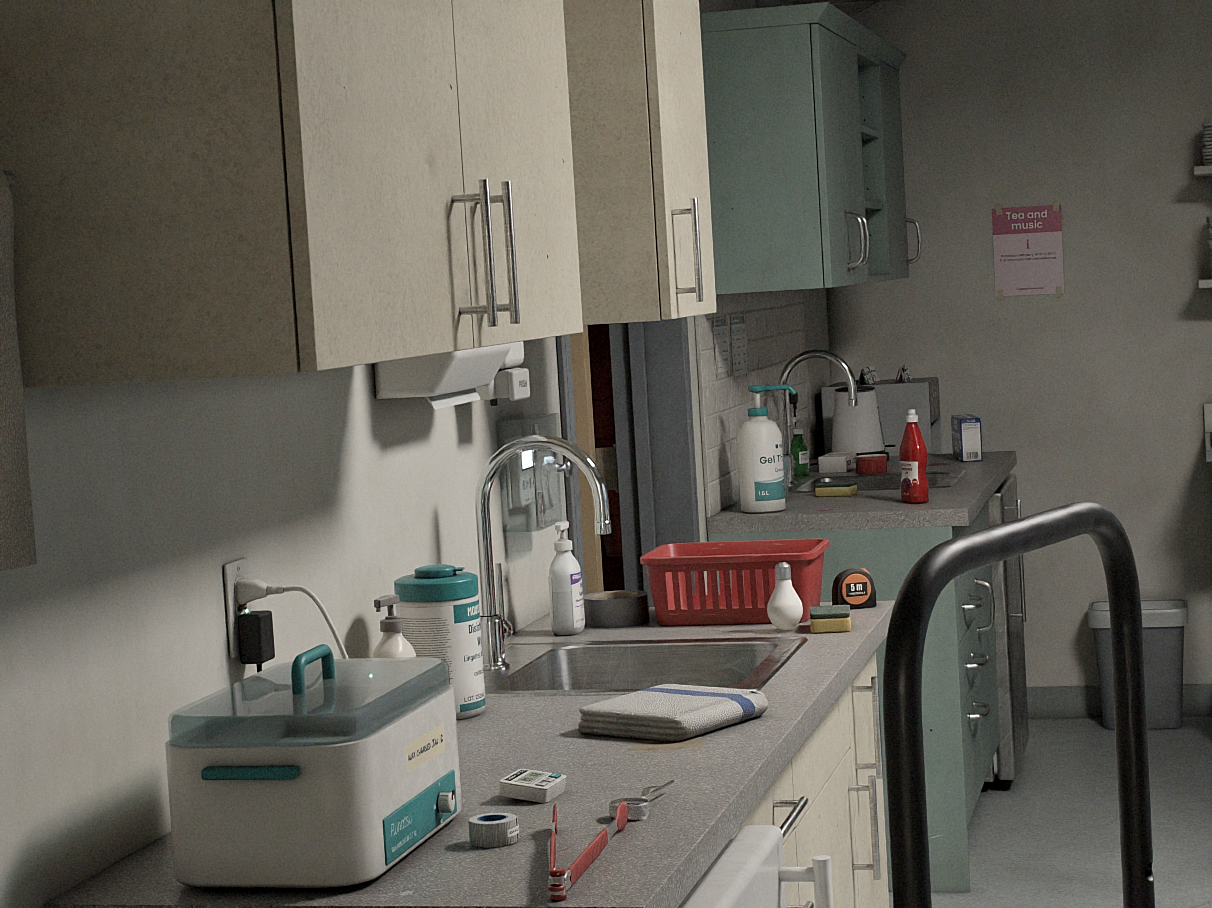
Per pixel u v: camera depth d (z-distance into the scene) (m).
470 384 3.564
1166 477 7.533
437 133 2.685
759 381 6.423
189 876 2.405
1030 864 5.852
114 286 2.328
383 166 2.499
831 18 5.678
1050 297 7.571
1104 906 5.439
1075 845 6.012
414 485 3.597
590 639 3.949
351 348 2.381
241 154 2.285
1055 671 7.668
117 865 2.550
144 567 2.668
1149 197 7.473
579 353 5.525
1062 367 7.581
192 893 2.410
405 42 2.587
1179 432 7.512
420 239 2.610
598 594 4.146
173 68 2.294
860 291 7.712
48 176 2.334
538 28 3.126
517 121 3.009
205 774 2.370
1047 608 7.657
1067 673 7.659
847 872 3.774
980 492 5.908
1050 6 7.495
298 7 2.277
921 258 7.657
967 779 5.687
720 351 5.902
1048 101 7.521
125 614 2.616
